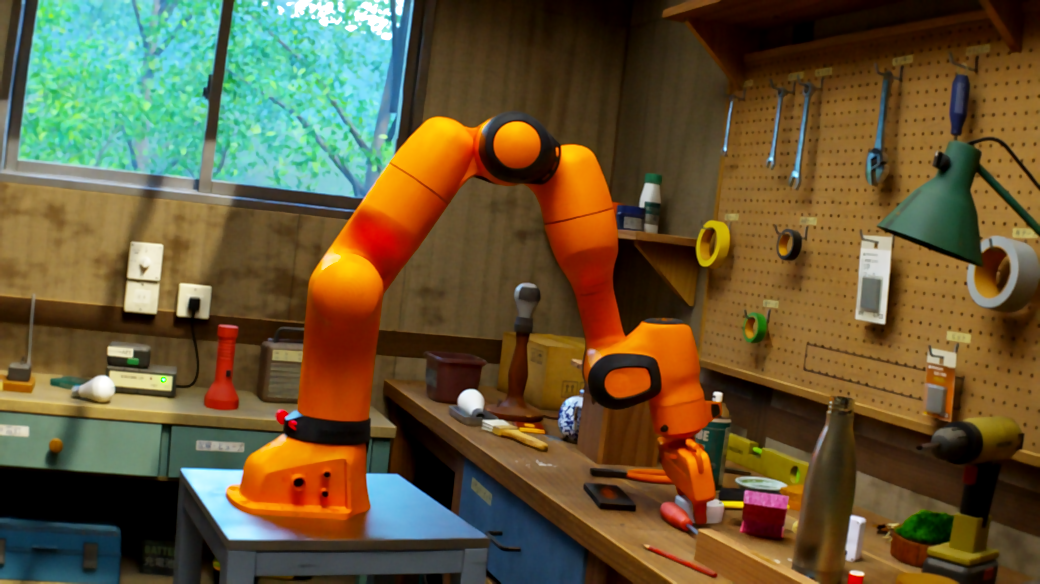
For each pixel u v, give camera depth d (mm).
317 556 1485
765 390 2306
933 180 1418
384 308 2951
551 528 1820
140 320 2732
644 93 2998
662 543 1578
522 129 1593
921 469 1819
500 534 2033
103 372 2710
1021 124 1622
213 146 2792
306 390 1638
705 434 1949
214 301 2795
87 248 2674
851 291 2006
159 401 2511
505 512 2030
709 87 2658
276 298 2850
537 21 3036
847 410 1417
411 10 2951
